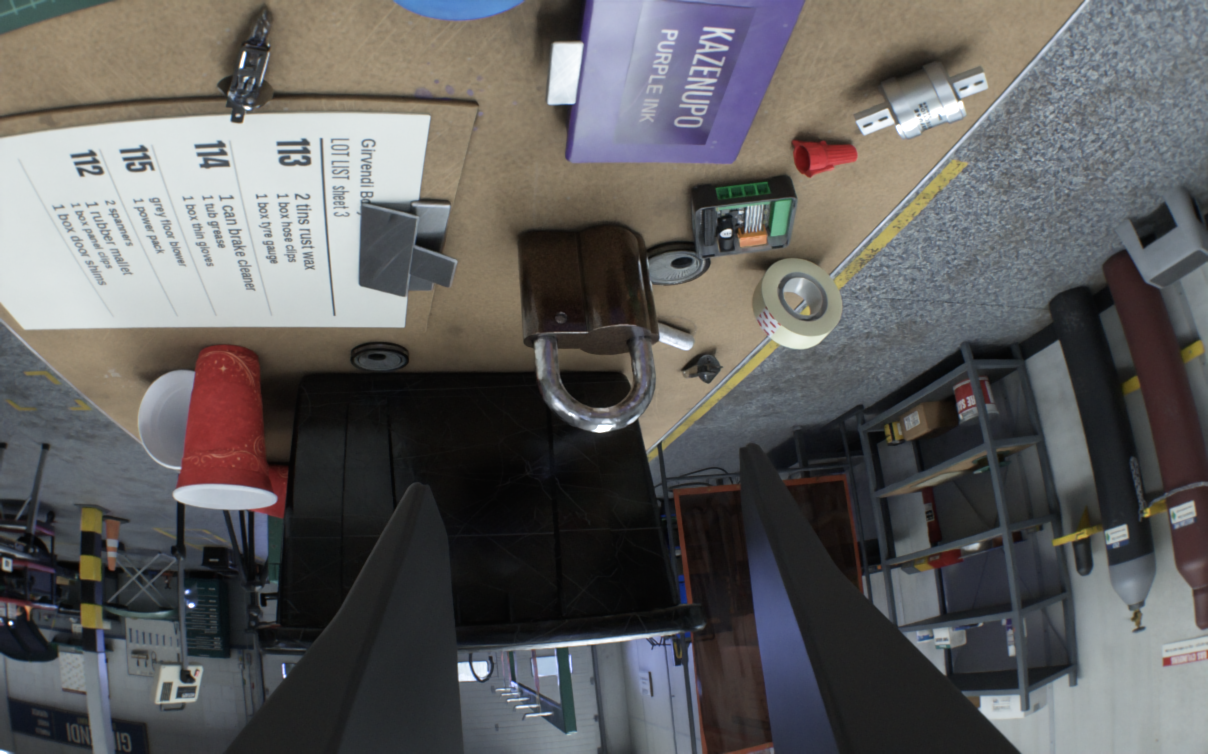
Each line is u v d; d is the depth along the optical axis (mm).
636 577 513
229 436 434
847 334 2625
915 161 334
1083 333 2286
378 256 364
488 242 383
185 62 219
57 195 262
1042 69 1195
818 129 309
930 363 3072
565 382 572
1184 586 1850
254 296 394
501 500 516
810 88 281
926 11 231
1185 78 1117
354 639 78
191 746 8120
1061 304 2381
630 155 291
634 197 356
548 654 9863
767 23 220
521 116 288
